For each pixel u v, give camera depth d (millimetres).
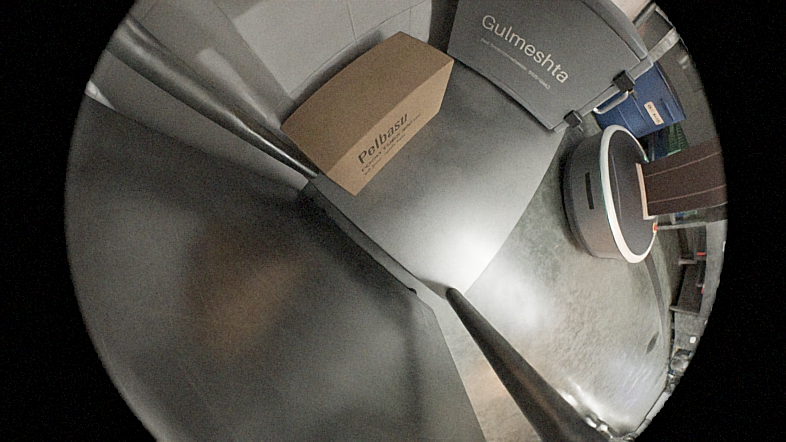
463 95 492
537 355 582
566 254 633
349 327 180
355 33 307
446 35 559
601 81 219
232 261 126
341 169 304
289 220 306
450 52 485
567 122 374
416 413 112
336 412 78
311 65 297
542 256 639
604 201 415
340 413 79
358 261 416
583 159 520
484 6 281
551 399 77
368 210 461
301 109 294
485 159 467
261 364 76
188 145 175
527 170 460
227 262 120
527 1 204
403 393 131
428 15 402
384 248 449
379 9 289
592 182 465
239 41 156
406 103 305
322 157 281
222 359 58
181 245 87
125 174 56
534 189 453
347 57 350
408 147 476
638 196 390
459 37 413
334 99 293
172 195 104
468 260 439
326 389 92
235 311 93
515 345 597
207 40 116
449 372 218
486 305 627
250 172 323
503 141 472
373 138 313
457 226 449
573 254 631
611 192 399
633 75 143
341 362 126
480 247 441
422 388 153
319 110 292
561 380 545
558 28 208
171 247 77
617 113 539
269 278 151
